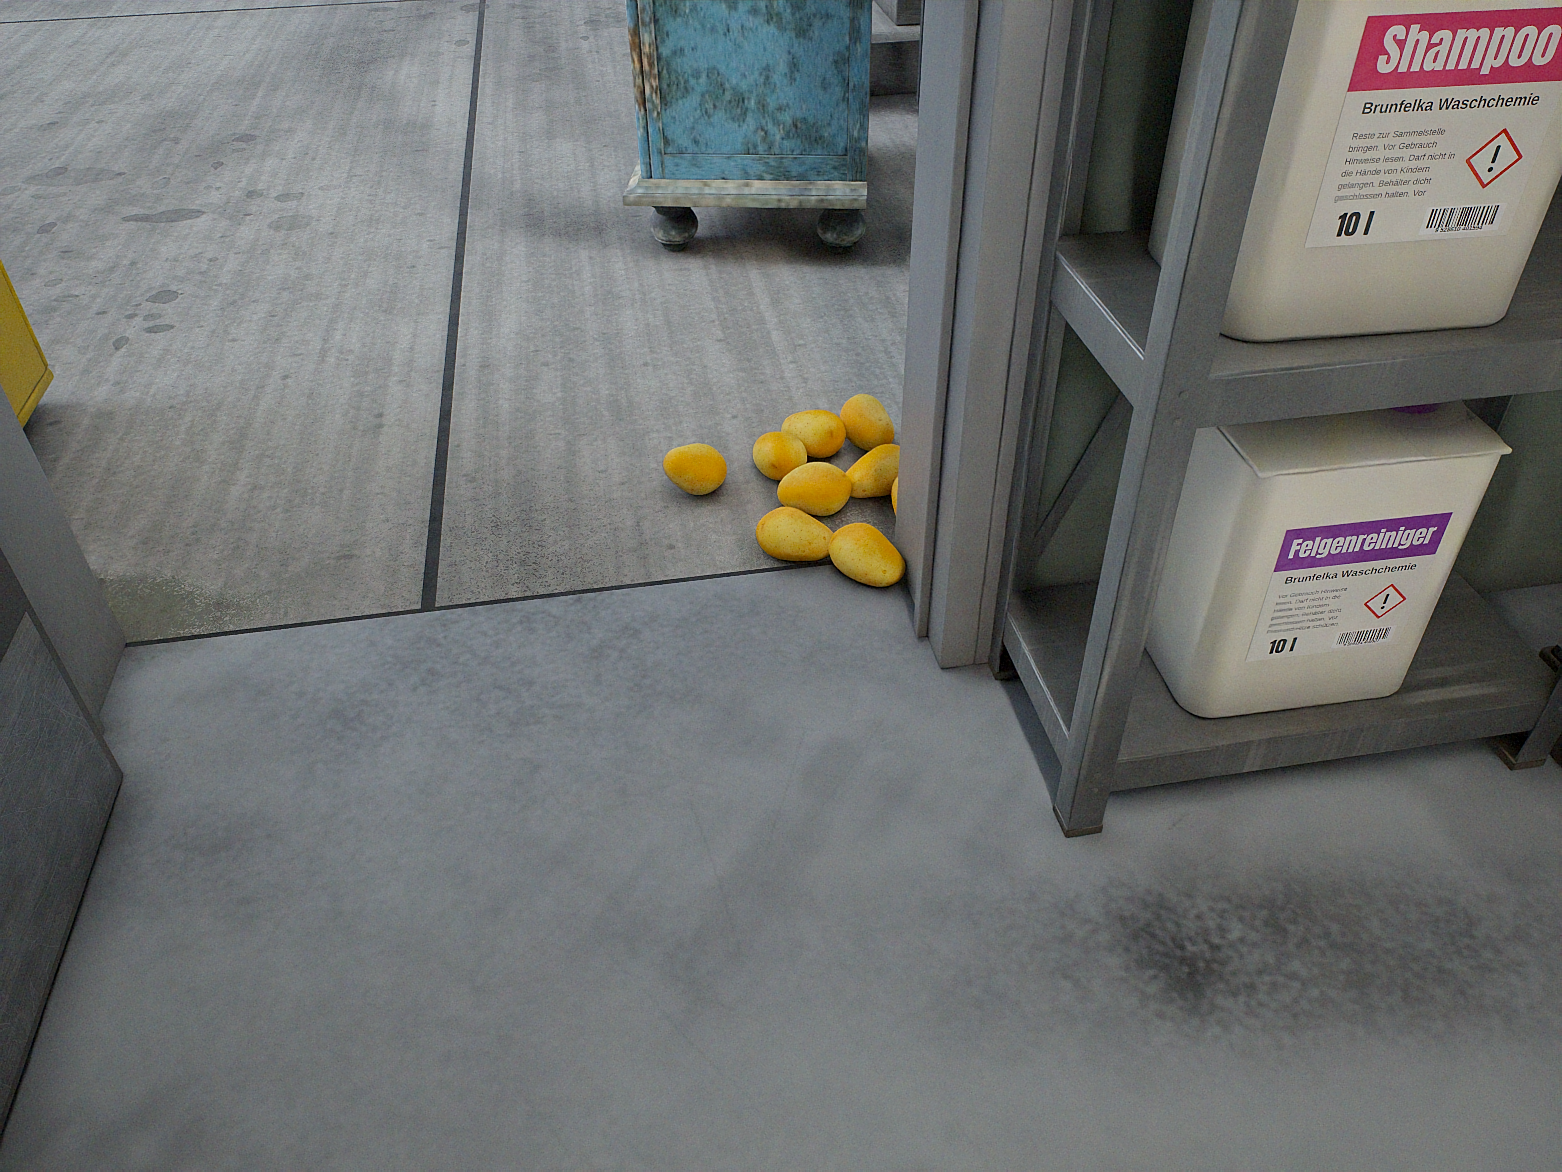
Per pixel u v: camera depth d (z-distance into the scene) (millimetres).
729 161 2084
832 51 1966
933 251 1171
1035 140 978
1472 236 844
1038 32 923
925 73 1127
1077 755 1100
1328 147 790
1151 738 1123
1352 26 742
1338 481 973
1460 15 745
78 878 1103
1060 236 1035
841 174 2086
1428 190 818
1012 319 1078
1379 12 739
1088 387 1151
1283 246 833
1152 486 900
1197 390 851
